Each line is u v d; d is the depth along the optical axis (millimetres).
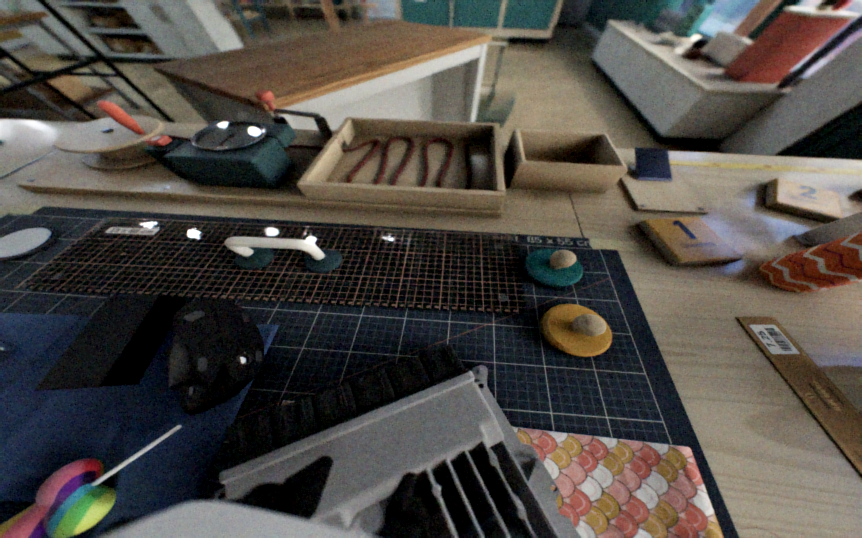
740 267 327
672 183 428
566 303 288
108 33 3227
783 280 298
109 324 236
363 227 357
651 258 334
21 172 430
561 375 241
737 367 250
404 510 117
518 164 373
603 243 345
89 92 2189
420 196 347
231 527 77
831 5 1521
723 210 395
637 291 302
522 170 381
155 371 237
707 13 2227
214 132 374
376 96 1225
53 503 168
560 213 386
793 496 192
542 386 234
